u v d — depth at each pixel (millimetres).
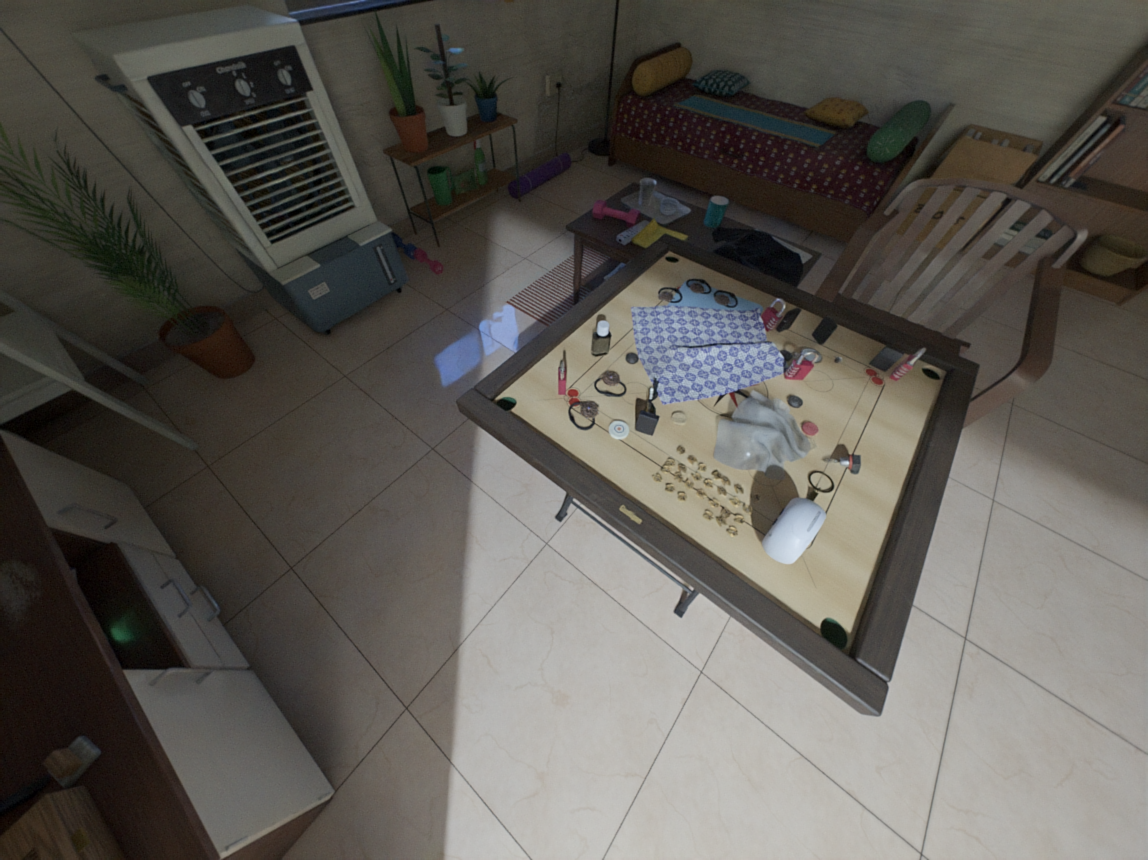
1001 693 1077
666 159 2575
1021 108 1998
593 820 922
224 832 608
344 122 1744
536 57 2309
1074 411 1641
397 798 937
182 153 1163
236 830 626
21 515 818
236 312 1814
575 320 886
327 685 1060
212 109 1156
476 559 1256
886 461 715
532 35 2213
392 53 1742
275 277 1495
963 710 1054
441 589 1203
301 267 1533
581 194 2604
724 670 1097
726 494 666
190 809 583
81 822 543
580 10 2366
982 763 992
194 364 1701
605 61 2746
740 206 2553
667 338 876
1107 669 1113
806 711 1047
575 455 710
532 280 2070
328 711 1029
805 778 970
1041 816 938
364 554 1258
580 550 1278
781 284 975
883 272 1272
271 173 1479
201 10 1269
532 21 2168
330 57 1585
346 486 1390
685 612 1179
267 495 1366
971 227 1112
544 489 1397
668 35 2726
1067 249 994
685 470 694
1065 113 1926
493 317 1905
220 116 1254
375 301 1956
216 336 1493
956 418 749
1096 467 1489
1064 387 1716
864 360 858
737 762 985
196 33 1090
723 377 819
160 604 928
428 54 1856
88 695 648
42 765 598
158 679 727
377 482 1401
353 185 1581
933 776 976
